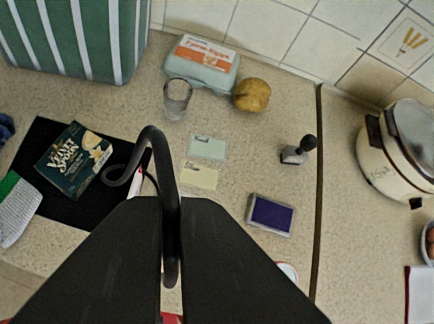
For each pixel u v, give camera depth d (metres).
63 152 0.388
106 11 0.339
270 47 0.594
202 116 0.528
